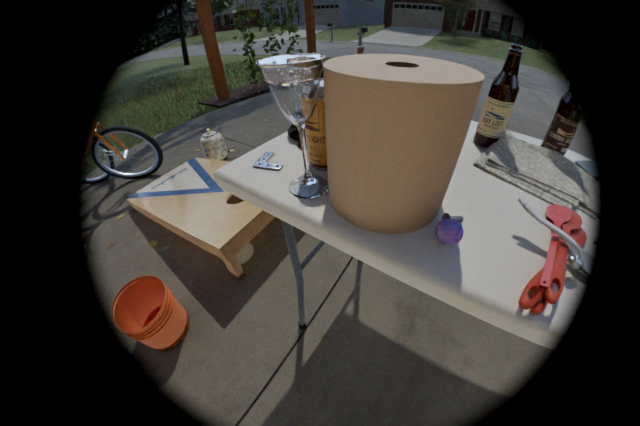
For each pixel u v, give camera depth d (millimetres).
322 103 355
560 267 241
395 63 280
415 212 299
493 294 249
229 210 1057
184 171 1602
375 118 222
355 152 258
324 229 341
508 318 236
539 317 223
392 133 226
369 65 252
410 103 204
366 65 251
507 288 254
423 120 214
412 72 225
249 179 427
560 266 243
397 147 235
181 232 1026
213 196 1199
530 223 335
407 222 309
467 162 472
